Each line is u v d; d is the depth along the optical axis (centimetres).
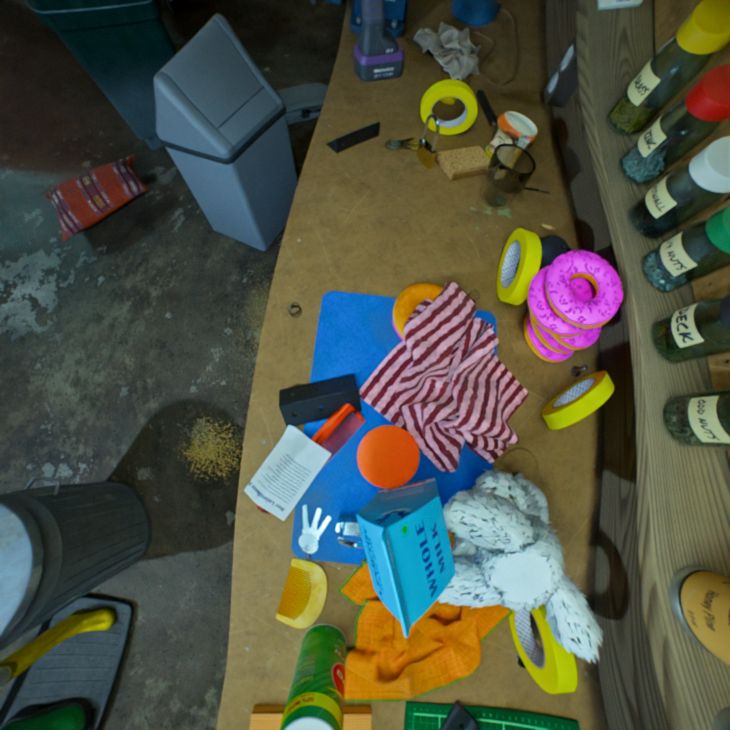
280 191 133.1
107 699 106.1
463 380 45.1
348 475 45.9
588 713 39.1
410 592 20.7
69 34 119.8
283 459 45.6
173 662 111.3
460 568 30.1
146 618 114.7
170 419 134.9
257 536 44.0
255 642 40.1
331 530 44.2
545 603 25.0
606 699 38.9
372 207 56.1
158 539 122.9
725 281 30.1
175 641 113.2
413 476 46.1
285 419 46.0
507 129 51.2
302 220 55.1
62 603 79.5
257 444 46.9
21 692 108.6
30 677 109.4
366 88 65.3
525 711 38.7
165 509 126.2
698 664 24.5
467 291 53.0
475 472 46.4
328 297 51.5
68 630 104.8
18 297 145.9
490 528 28.2
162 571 119.7
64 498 86.2
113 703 108.1
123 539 101.7
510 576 26.6
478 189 58.3
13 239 153.8
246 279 149.9
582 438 48.2
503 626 41.4
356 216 55.6
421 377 45.8
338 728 24.5
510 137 52.8
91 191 144.7
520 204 58.0
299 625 40.3
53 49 186.7
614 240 35.9
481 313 51.7
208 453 132.2
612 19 44.5
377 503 33.4
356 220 55.4
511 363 50.6
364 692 38.8
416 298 48.2
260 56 193.8
